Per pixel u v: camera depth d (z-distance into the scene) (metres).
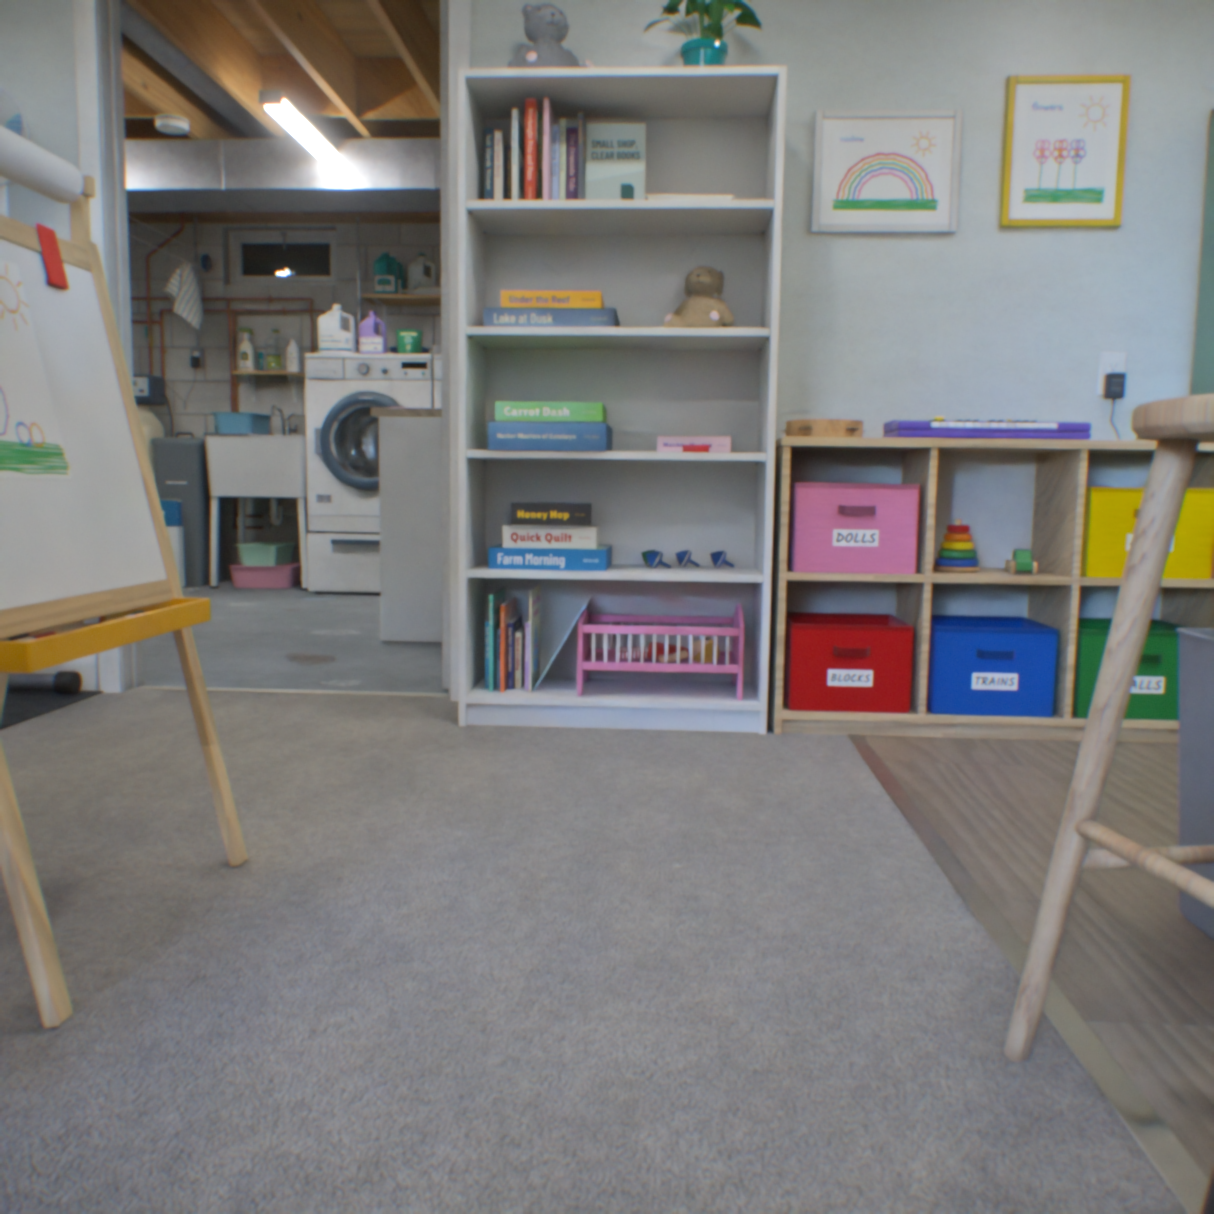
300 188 5.081
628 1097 1.106
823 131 2.879
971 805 2.148
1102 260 2.887
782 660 2.719
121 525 1.595
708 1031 1.243
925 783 2.304
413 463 4.194
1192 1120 1.079
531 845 1.875
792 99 2.888
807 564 2.705
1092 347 2.913
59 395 1.498
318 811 2.052
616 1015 1.277
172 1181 0.964
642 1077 1.144
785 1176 0.983
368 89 4.780
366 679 3.433
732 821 2.024
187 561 6.360
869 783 2.298
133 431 1.679
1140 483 2.921
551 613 3.046
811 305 2.944
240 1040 1.209
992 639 2.698
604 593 3.031
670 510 2.994
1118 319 2.901
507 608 2.861
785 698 2.824
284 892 1.646
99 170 3.006
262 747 2.539
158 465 6.299
